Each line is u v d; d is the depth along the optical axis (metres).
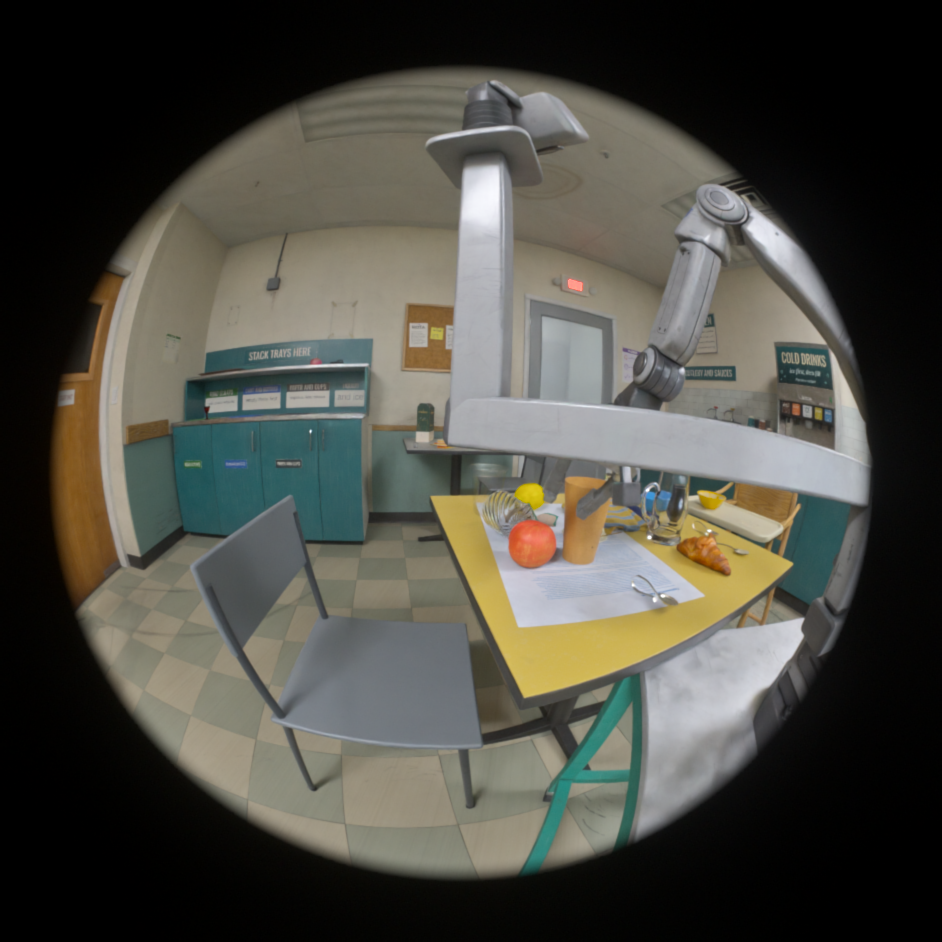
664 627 0.341
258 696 0.800
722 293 2.000
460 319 0.137
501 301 0.129
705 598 0.388
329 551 2.165
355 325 2.446
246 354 2.253
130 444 1.224
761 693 0.173
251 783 0.381
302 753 0.610
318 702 0.472
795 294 0.118
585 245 2.404
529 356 2.794
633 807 0.117
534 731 0.791
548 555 0.518
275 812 0.301
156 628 0.876
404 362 2.574
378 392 2.605
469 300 0.133
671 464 0.107
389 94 0.552
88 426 0.843
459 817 0.454
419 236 2.362
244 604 0.429
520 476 2.986
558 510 0.872
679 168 0.786
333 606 1.524
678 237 0.209
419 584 1.845
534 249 2.580
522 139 0.093
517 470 2.984
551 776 0.601
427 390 2.683
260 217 1.626
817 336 0.956
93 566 0.814
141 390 1.291
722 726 0.162
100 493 1.021
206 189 0.848
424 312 2.523
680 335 0.237
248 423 1.916
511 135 0.090
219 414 2.300
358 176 1.423
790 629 0.258
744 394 2.036
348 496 2.167
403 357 2.563
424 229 2.353
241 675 0.874
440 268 2.474
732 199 0.115
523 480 2.612
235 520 2.016
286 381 2.396
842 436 0.883
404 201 1.872
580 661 0.303
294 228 2.010
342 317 2.407
